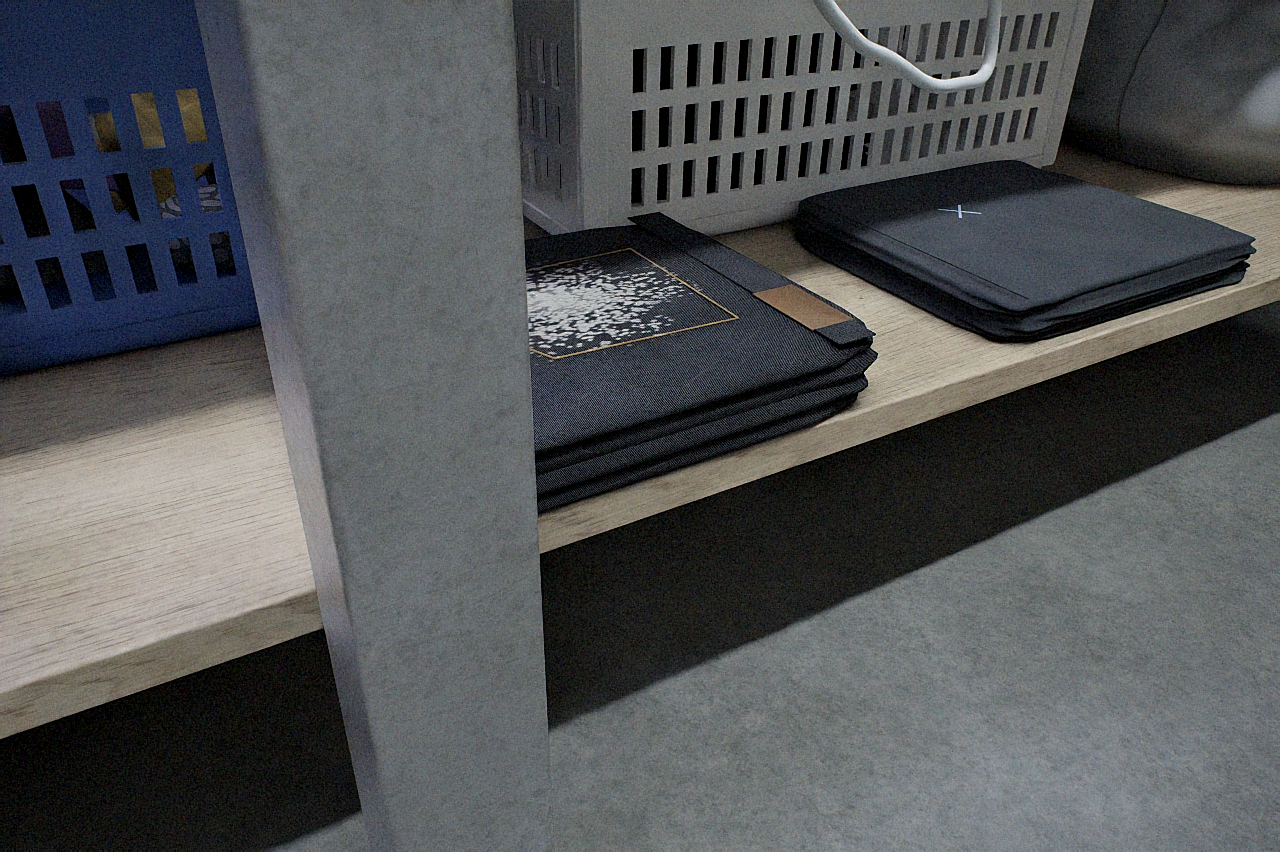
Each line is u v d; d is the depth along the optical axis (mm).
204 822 580
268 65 227
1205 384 1087
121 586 427
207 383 587
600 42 680
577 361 524
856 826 587
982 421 1006
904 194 827
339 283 261
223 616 413
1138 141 1005
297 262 252
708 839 577
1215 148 947
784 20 754
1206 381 1093
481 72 254
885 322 682
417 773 364
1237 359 1142
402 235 264
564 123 729
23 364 591
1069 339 664
